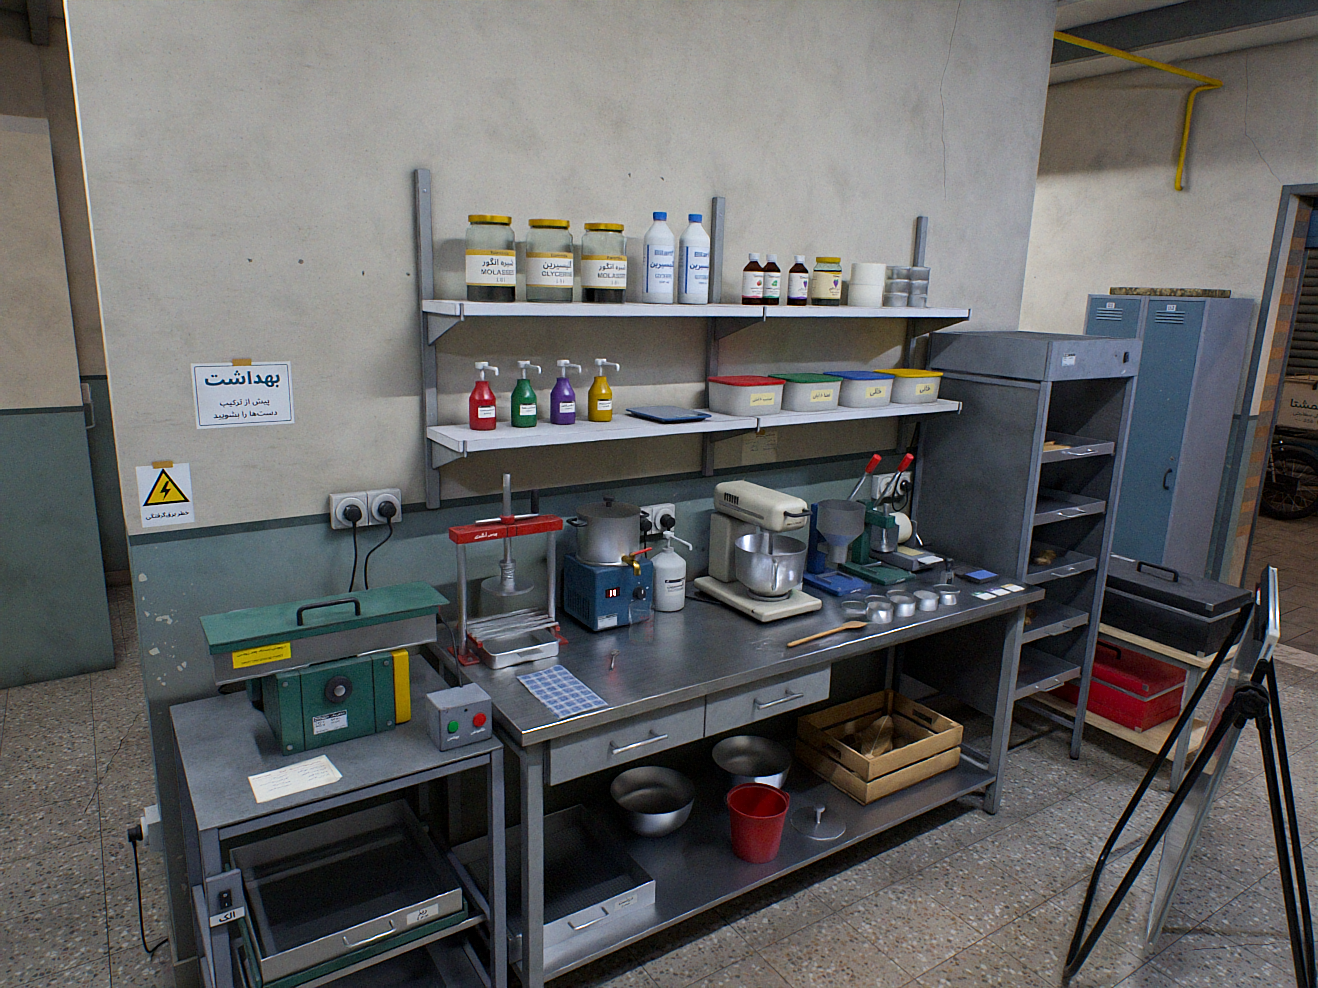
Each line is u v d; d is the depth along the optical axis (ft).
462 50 7.048
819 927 8.344
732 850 8.602
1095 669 11.681
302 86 6.478
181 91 6.079
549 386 8.096
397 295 7.171
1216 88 14.720
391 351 7.239
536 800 6.565
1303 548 21.527
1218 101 14.715
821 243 9.524
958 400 10.404
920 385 9.818
